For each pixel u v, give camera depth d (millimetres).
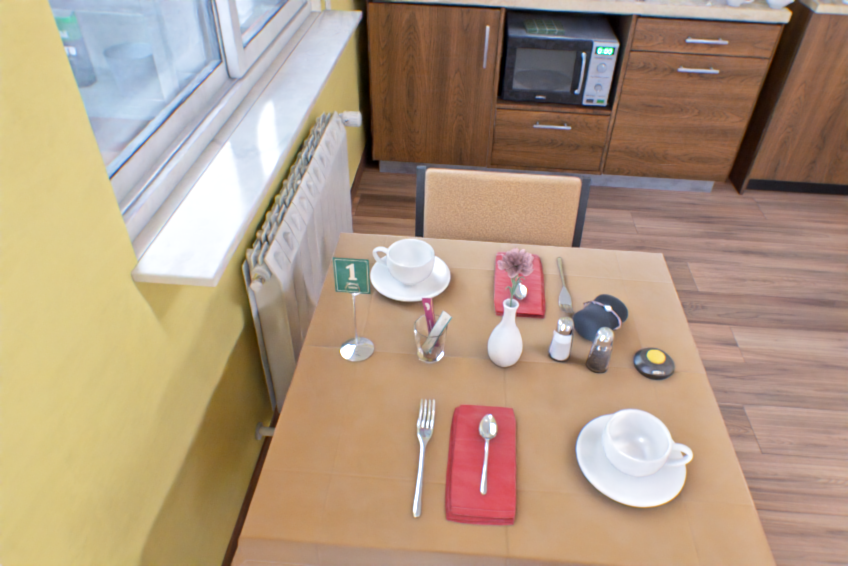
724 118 2762
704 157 2885
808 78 2680
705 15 2470
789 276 2570
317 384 1027
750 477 1807
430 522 844
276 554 836
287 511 849
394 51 2663
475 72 2699
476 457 914
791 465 1845
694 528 852
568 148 2896
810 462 1855
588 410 1006
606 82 2712
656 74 2658
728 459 943
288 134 1365
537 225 1449
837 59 2624
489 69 2687
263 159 1273
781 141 2867
